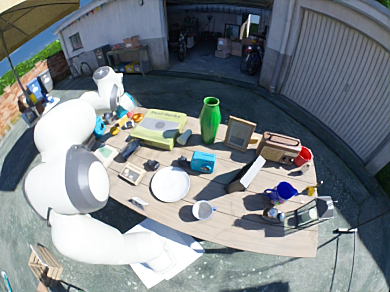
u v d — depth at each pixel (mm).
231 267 943
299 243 472
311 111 2297
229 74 3362
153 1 2144
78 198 156
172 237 674
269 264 909
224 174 758
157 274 533
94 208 179
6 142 2138
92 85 3495
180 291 808
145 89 2918
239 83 3029
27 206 1108
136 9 2356
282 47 1934
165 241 653
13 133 2412
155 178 732
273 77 2469
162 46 3080
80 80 4091
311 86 2052
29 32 774
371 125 1164
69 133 199
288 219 565
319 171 1498
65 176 153
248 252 1020
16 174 1437
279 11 1567
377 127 1053
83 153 190
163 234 684
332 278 576
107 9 2379
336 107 1751
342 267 607
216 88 2836
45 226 1011
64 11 930
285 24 1594
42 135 156
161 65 3536
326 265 718
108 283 779
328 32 1171
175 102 2511
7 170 1459
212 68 3638
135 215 1278
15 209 996
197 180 740
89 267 847
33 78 3133
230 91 2759
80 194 157
